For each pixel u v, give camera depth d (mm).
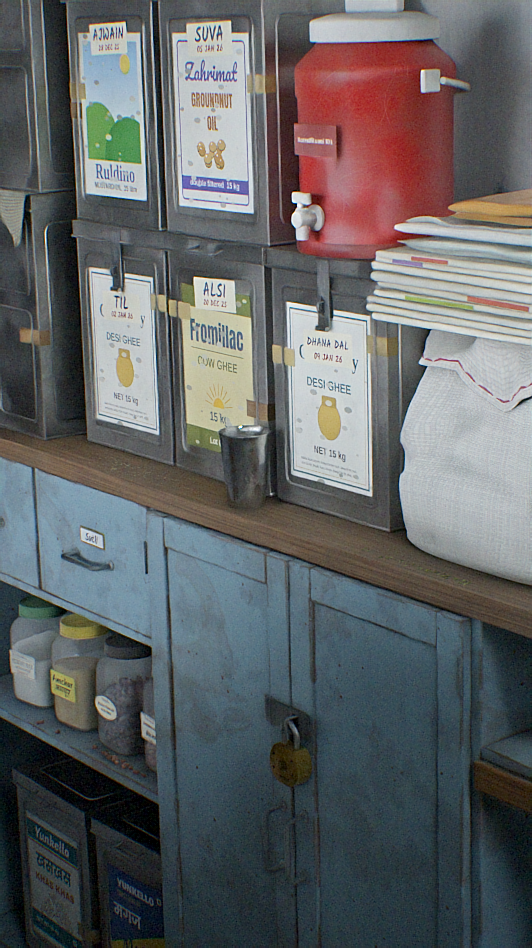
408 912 2399
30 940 3373
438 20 2411
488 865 2297
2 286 3042
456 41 2612
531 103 2520
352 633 2390
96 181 2869
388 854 2411
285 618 2490
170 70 2656
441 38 2635
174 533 2669
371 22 2349
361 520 2496
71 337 3012
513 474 2203
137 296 2828
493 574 2250
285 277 2532
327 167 2400
